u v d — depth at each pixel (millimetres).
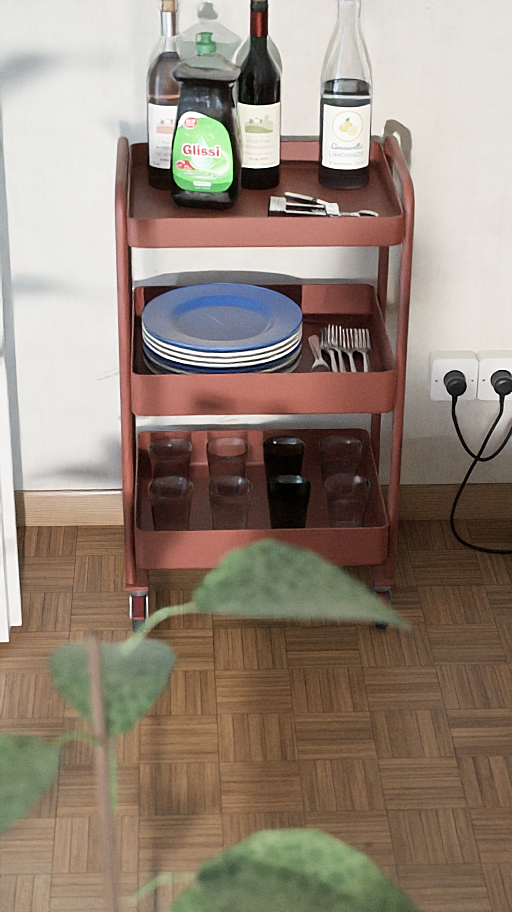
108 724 1329
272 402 2801
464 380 3167
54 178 3019
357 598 1245
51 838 2559
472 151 3032
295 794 2651
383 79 2965
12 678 2901
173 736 2771
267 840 1309
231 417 3249
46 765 1160
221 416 3248
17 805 1118
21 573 3179
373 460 3121
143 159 2966
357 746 2753
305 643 2996
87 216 3054
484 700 2860
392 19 2918
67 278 3106
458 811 2620
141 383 2775
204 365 2820
